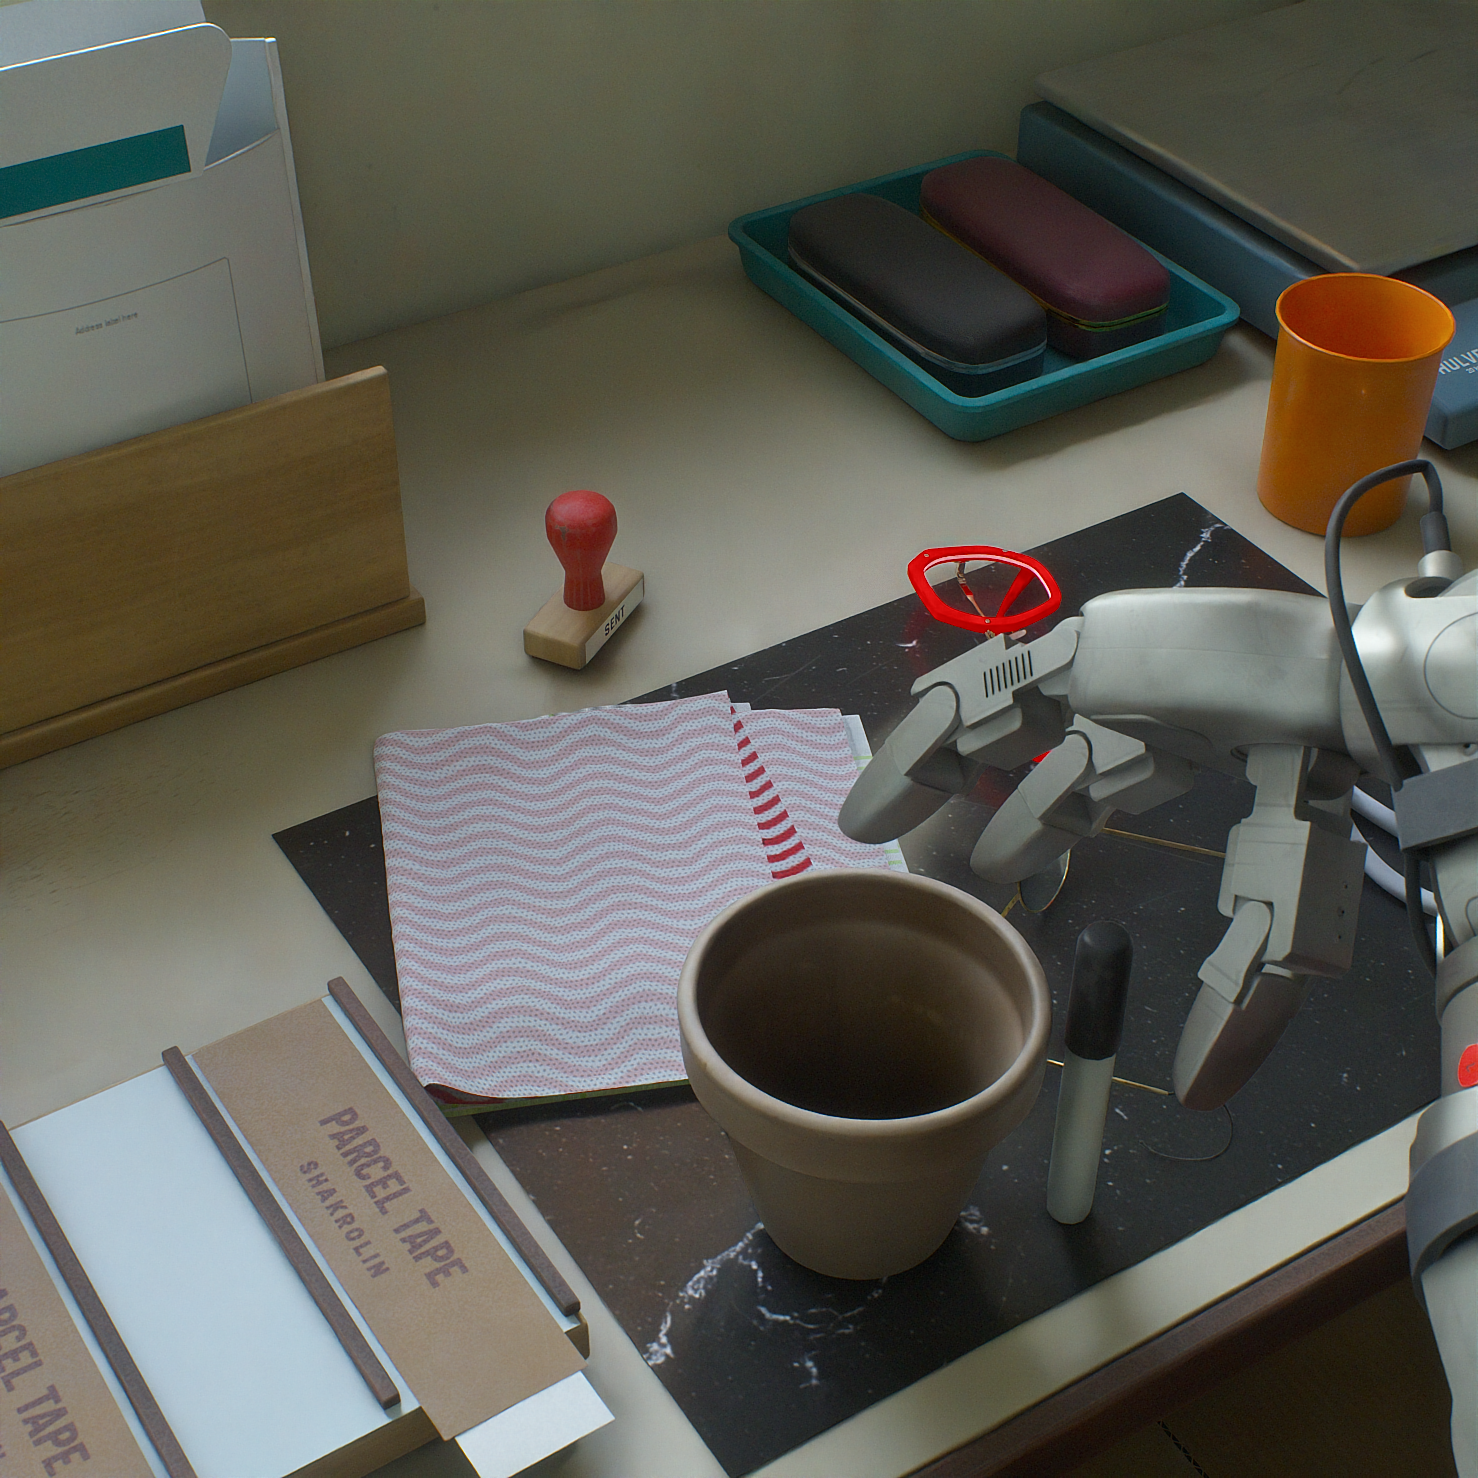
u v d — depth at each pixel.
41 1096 0.832
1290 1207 0.799
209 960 0.884
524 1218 0.793
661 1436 0.729
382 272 1.239
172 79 0.869
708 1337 0.756
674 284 1.275
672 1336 0.756
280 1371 0.717
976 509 1.115
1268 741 0.617
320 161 1.184
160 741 0.980
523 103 1.229
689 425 1.168
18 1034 0.854
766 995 0.779
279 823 0.942
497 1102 0.822
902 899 0.777
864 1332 0.758
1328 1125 0.825
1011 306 1.168
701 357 1.218
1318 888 0.612
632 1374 0.746
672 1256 0.780
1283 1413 1.333
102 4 0.898
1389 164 1.236
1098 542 1.093
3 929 0.895
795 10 1.289
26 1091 0.834
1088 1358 0.752
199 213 0.906
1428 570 0.621
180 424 0.933
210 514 0.955
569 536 0.992
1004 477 1.136
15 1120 0.824
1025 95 1.411
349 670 1.017
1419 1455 1.313
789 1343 0.754
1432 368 1.054
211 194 0.907
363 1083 0.804
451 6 1.177
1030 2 1.374
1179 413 1.181
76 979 0.876
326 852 0.928
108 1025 0.858
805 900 0.776
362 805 0.949
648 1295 0.768
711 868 0.903
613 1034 0.842
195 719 0.991
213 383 0.942
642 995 0.852
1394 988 0.876
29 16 0.886
